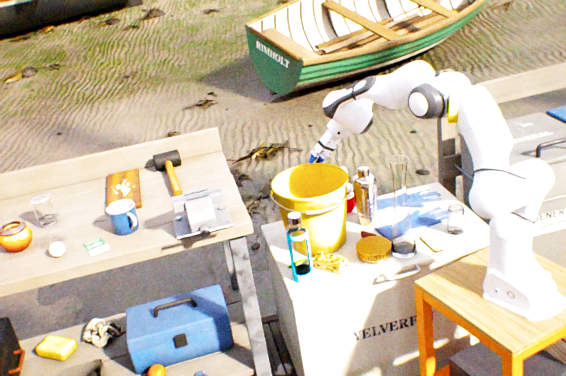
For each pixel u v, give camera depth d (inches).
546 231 90.58
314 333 83.41
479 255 80.00
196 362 86.58
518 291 69.17
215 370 84.61
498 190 64.71
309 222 82.81
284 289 86.21
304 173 90.17
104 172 89.29
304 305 81.09
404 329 86.65
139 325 86.18
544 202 88.33
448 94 68.11
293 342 90.52
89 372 87.41
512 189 65.04
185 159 91.02
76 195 85.53
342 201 82.09
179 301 87.07
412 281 83.41
